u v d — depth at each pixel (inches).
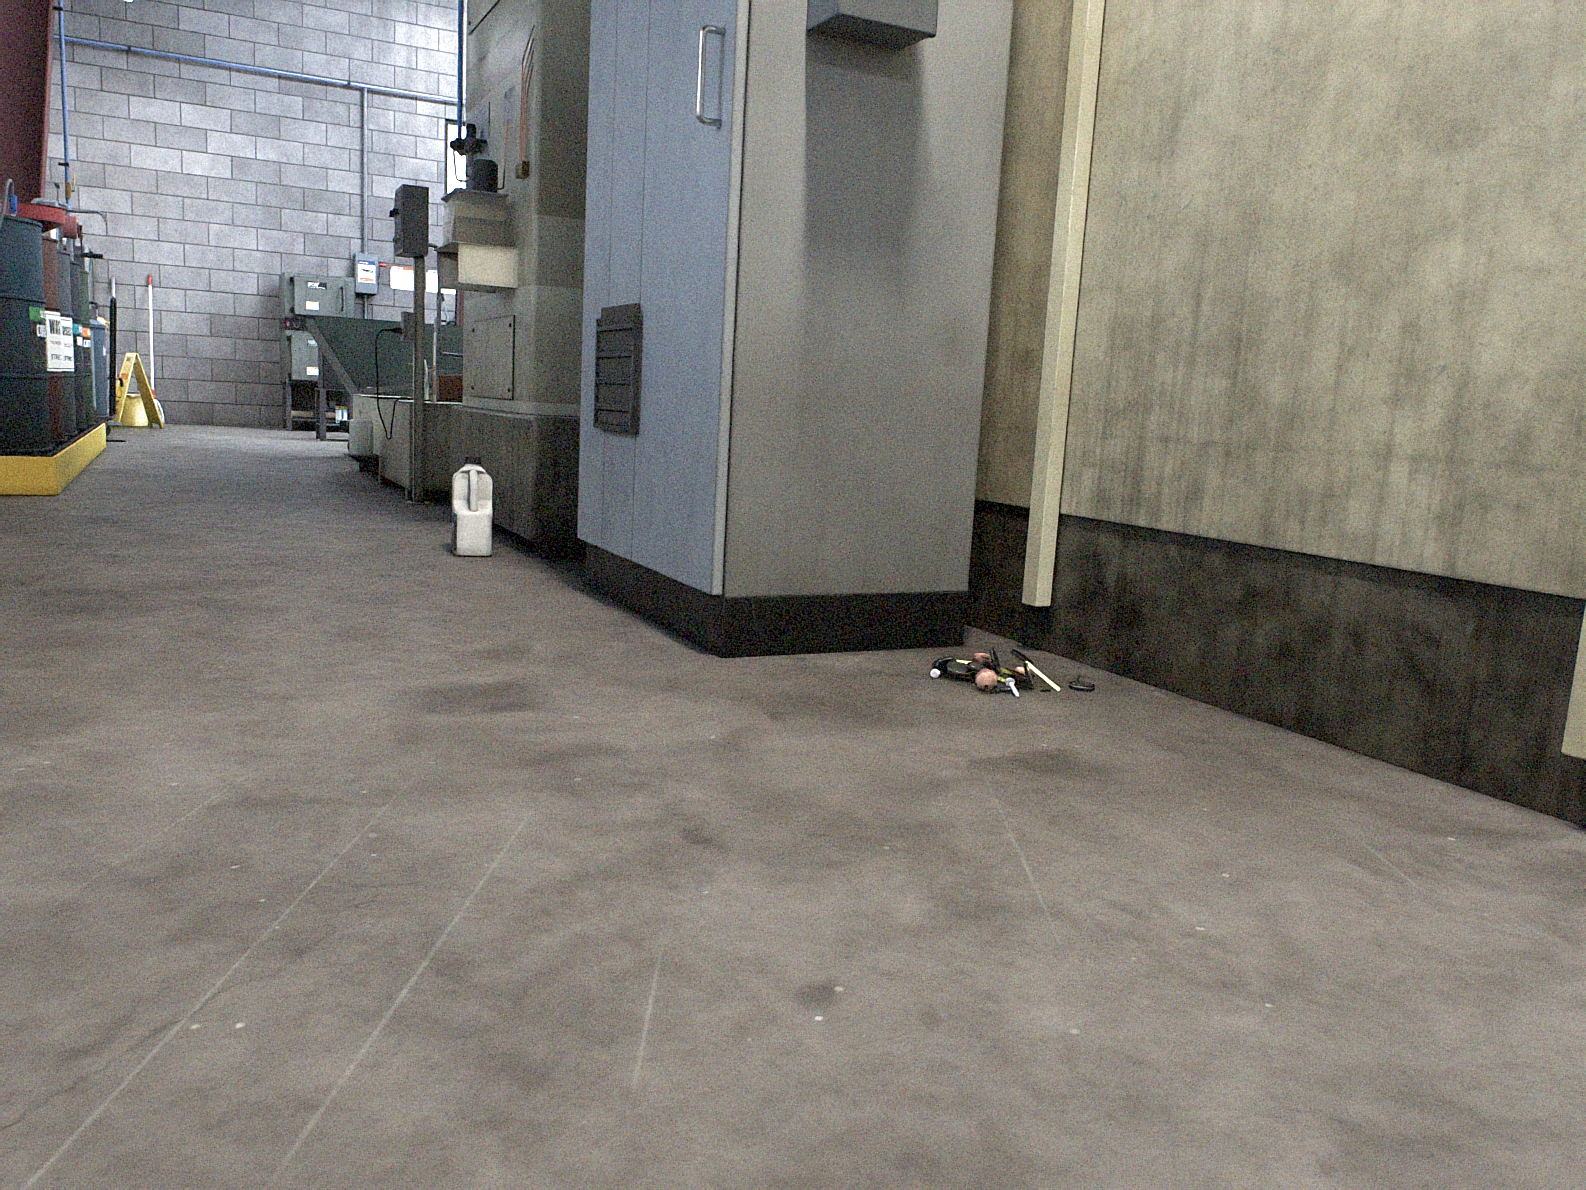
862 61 88.56
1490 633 66.82
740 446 89.41
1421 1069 37.60
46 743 62.19
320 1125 31.71
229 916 43.60
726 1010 38.90
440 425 197.19
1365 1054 38.33
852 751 68.94
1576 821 62.88
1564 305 62.54
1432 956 45.88
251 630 92.35
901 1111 33.83
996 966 43.06
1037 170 100.70
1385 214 71.72
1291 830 59.50
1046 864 53.17
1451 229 68.01
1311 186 76.36
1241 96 81.20
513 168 144.72
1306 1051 38.32
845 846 54.00
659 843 53.10
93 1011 36.66
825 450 92.70
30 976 38.53
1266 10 79.14
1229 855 55.54
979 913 47.56
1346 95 73.89
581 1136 31.88
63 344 224.62
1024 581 101.16
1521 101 64.25
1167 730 77.62
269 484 215.71
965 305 96.18
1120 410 92.51
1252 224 80.65
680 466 95.48
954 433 97.79
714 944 43.56
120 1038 35.27
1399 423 71.25
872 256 91.68
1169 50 86.97
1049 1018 39.54
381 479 228.56
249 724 67.60
